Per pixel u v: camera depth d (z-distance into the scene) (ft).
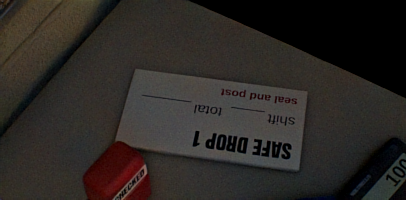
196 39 2.874
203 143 2.586
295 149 2.573
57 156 2.579
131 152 2.277
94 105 2.701
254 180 2.529
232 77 2.772
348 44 3.150
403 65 3.059
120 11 2.956
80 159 2.573
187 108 2.668
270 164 2.539
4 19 2.312
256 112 2.659
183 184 2.520
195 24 2.917
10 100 2.665
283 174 2.542
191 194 2.499
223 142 2.589
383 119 2.668
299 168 2.555
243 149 2.573
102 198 2.227
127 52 2.838
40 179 2.527
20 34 2.539
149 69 2.793
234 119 2.642
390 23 2.925
